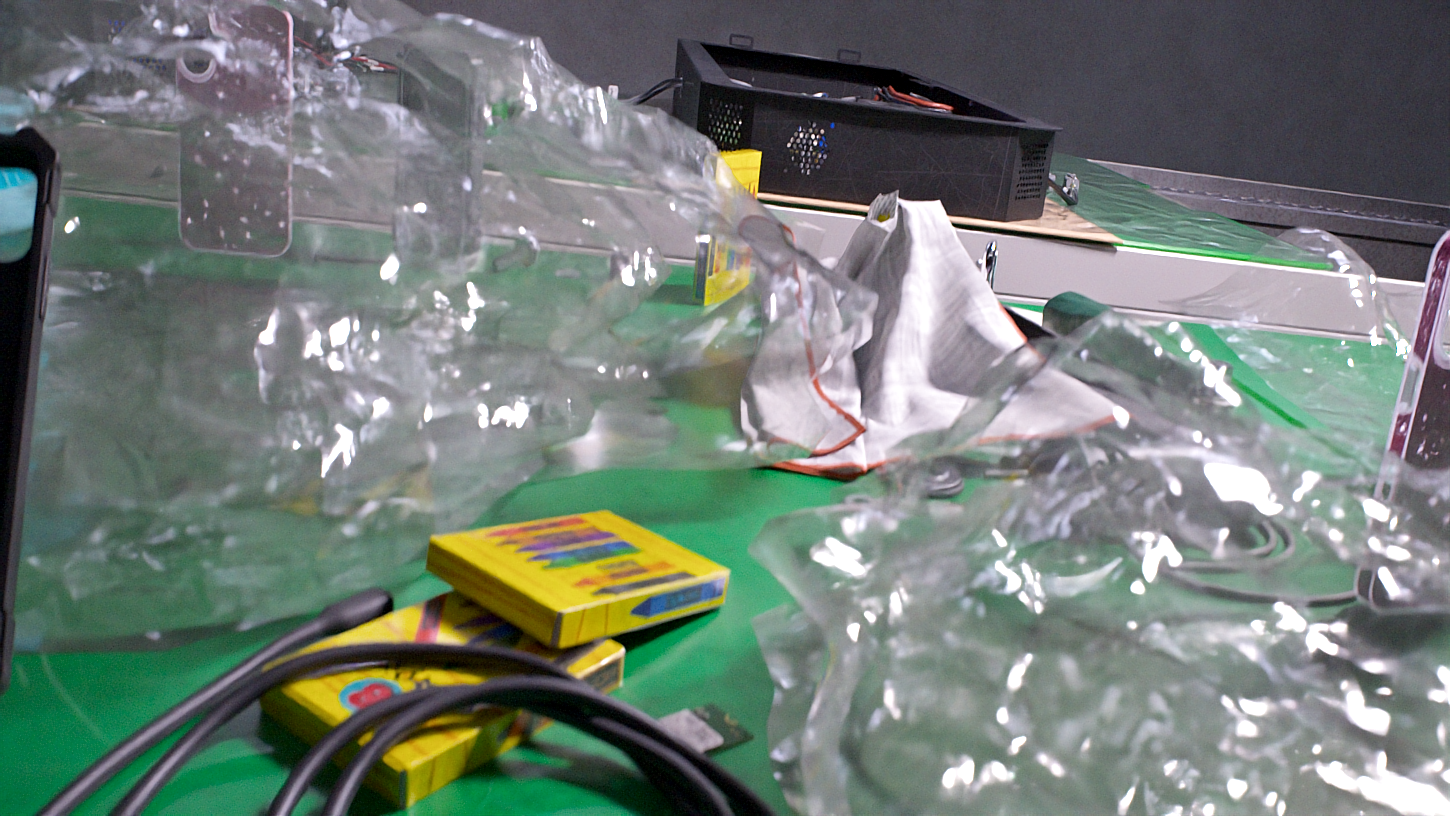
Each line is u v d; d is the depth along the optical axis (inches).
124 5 53.77
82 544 18.23
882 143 56.72
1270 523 25.86
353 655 15.11
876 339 29.69
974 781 15.68
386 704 14.14
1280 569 23.59
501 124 67.60
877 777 15.48
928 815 14.89
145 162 52.57
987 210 58.00
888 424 27.51
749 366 29.65
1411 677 20.08
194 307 29.61
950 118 56.41
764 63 91.42
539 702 14.80
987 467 26.70
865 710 16.90
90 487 19.99
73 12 52.60
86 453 21.17
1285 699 18.81
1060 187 65.55
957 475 25.33
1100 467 23.79
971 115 74.76
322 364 27.06
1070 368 30.62
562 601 16.28
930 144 56.94
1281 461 29.96
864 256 30.21
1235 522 24.56
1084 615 20.58
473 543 17.60
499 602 16.58
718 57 90.99
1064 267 58.38
